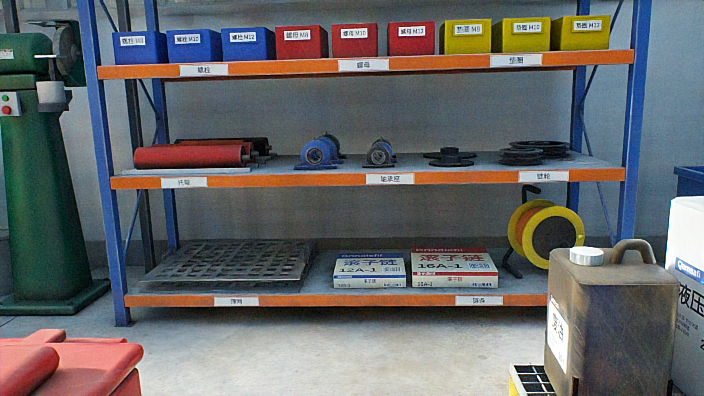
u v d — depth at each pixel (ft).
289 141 8.108
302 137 8.084
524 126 7.861
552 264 3.832
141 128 7.821
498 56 5.501
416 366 5.256
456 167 5.984
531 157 5.935
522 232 6.561
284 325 6.268
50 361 1.389
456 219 8.197
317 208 8.290
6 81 6.445
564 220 6.330
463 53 5.697
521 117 7.838
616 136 7.813
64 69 6.342
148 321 6.484
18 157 6.628
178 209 8.425
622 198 5.748
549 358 3.933
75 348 1.567
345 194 8.221
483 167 5.928
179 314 6.667
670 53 7.544
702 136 7.743
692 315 3.617
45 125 6.665
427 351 5.551
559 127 7.835
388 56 5.932
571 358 3.422
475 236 8.233
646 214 8.013
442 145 7.986
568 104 7.763
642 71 5.441
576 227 6.394
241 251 7.387
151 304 6.283
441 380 4.991
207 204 8.381
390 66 5.586
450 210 8.175
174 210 7.834
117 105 8.152
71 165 8.384
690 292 3.634
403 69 5.584
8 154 6.629
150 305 6.287
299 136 8.084
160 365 5.414
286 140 8.107
